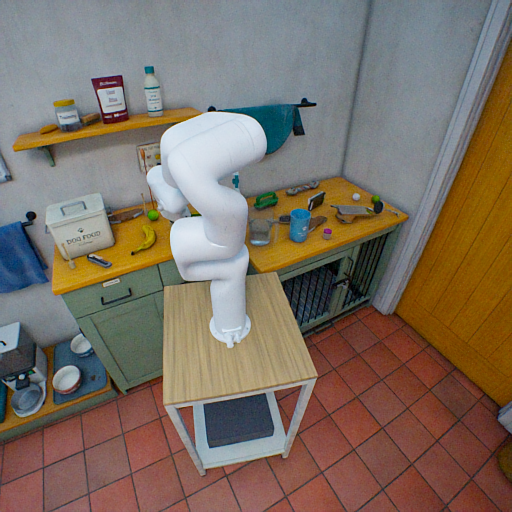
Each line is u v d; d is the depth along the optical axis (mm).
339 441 1307
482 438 1269
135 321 1213
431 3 1087
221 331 826
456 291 1473
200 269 659
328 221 1475
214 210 451
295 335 845
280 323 881
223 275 679
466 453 1223
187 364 770
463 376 1541
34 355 1366
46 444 1273
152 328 1285
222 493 1144
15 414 1259
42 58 898
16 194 1095
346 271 1553
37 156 1061
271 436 1208
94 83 950
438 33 1107
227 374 747
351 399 1477
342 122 1696
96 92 967
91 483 1156
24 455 1227
